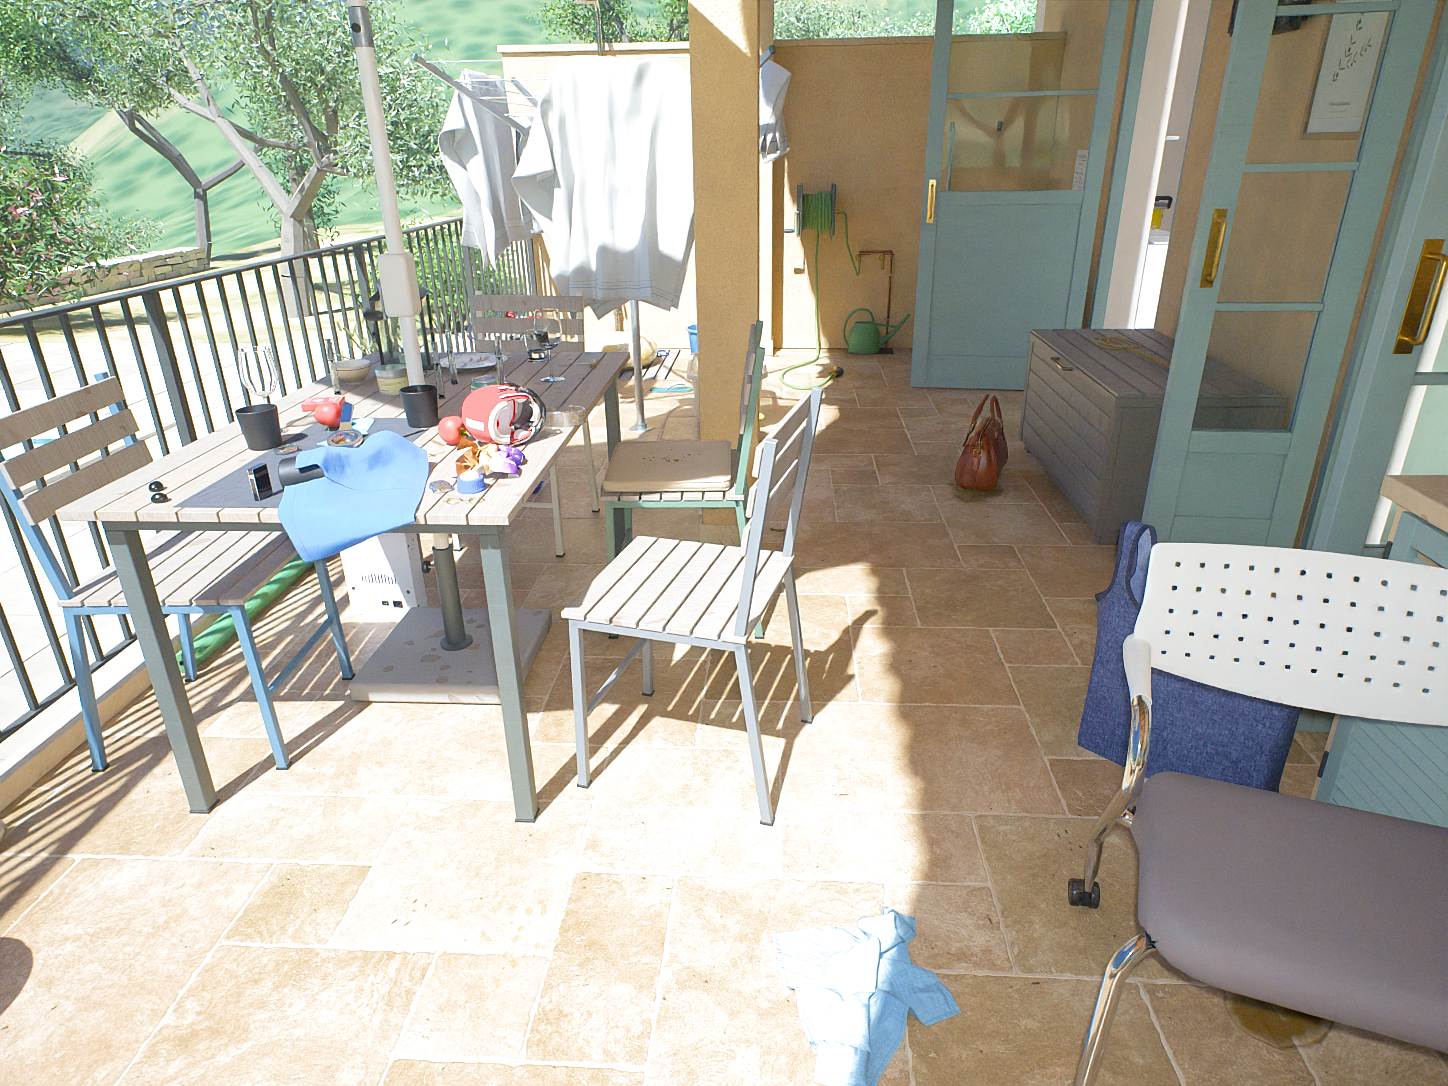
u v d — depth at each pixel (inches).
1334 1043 57.82
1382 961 41.90
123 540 69.00
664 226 144.30
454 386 98.98
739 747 86.63
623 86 136.47
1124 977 45.66
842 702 93.40
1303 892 45.93
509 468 70.70
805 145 234.20
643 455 106.94
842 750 85.97
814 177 237.09
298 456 66.58
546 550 129.73
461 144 156.60
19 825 78.42
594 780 82.45
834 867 72.13
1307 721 86.62
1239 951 42.76
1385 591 51.95
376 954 65.12
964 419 187.49
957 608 111.70
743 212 110.75
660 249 146.02
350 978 63.30
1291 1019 59.32
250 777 83.72
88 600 77.69
